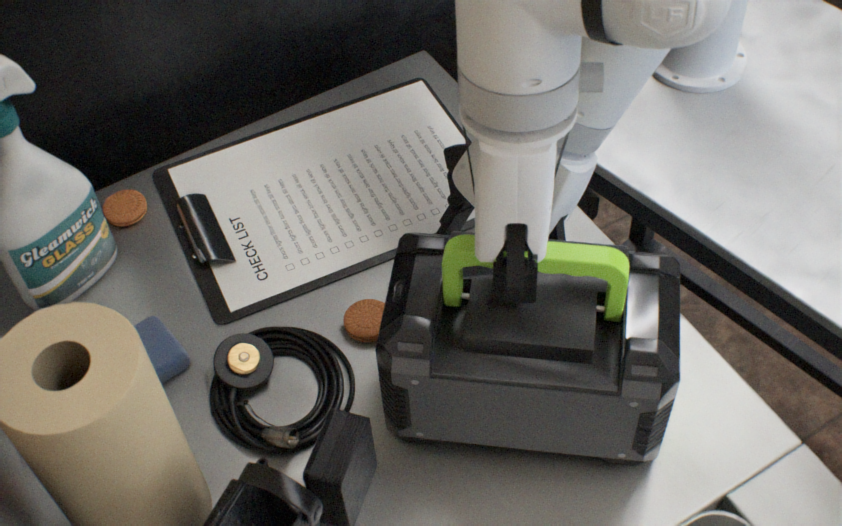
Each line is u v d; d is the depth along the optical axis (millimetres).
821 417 1890
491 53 591
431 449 879
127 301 991
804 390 1928
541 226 670
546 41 582
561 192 844
